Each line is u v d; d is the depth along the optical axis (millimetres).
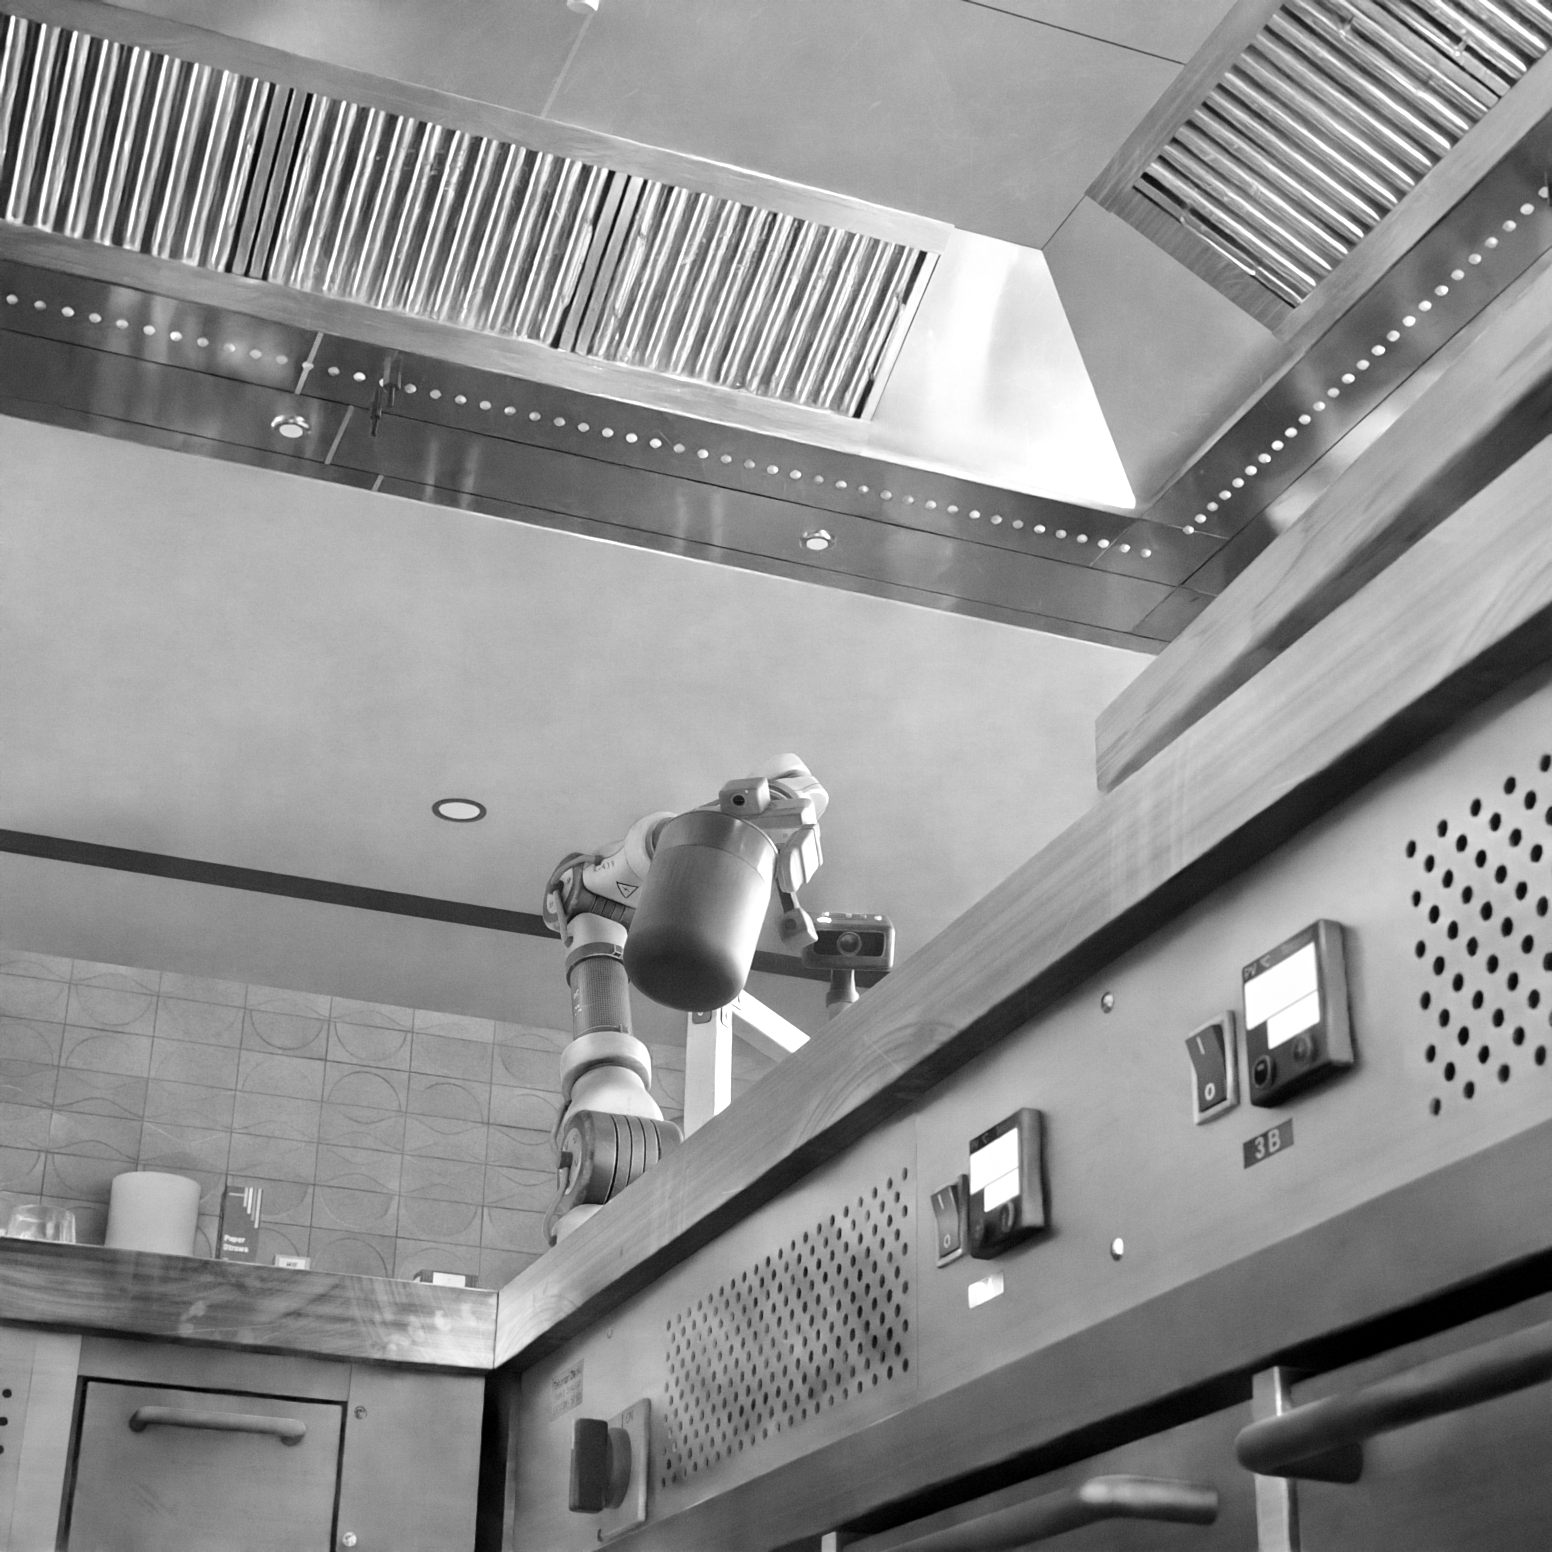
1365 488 907
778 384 3227
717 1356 1267
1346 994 789
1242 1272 795
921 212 3102
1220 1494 800
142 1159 5784
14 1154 5688
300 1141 5931
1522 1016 707
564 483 3377
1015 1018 999
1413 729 766
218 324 3071
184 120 2906
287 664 4566
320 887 5445
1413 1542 704
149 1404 1523
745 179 3042
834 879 5388
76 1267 1522
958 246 3144
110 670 4602
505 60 2874
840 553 3524
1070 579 3574
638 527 3474
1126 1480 795
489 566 4235
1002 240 3340
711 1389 1267
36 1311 1504
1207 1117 853
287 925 5691
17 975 5845
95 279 2998
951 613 3669
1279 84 2823
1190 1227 857
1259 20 2764
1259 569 977
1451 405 859
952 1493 989
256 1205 5603
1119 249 3104
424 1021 6153
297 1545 1522
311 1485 1538
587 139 2982
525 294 3102
